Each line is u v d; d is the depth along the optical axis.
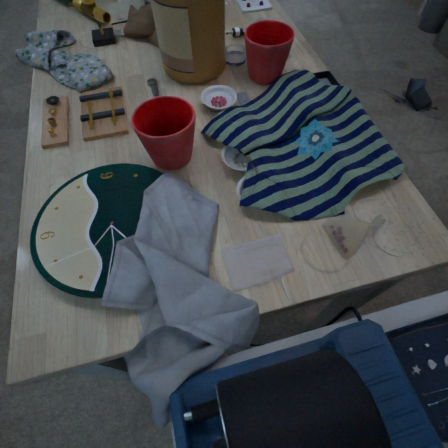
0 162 1.579
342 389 0.234
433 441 0.265
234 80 0.698
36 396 1.037
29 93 1.866
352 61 2.034
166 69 0.682
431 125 1.718
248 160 0.558
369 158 0.546
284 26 0.645
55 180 0.548
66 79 0.691
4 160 1.586
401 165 0.529
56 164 0.568
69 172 0.558
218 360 0.395
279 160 0.564
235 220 0.505
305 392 0.235
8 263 1.289
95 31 0.776
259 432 0.217
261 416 0.225
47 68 0.699
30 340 0.408
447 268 1.275
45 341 0.408
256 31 0.658
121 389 1.048
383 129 1.701
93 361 0.397
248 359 0.396
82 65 0.695
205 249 0.454
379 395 0.283
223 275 0.455
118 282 0.419
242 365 0.352
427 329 0.412
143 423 0.997
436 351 0.398
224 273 0.457
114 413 1.012
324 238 0.487
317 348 0.362
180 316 0.407
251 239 0.486
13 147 1.634
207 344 0.404
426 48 2.113
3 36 2.197
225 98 0.648
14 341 0.408
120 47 0.767
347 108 0.615
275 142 0.574
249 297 0.438
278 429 0.218
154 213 0.467
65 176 0.553
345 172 0.523
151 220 0.461
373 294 0.669
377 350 0.303
